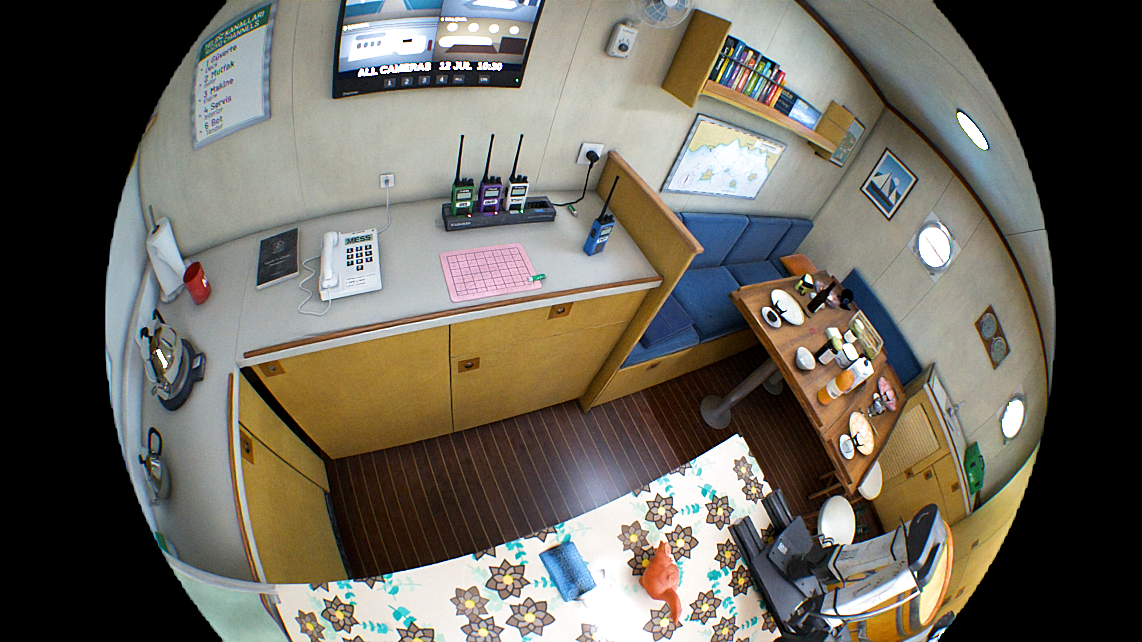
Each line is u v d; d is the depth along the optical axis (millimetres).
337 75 545
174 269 500
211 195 563
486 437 1560
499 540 1292
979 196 984
